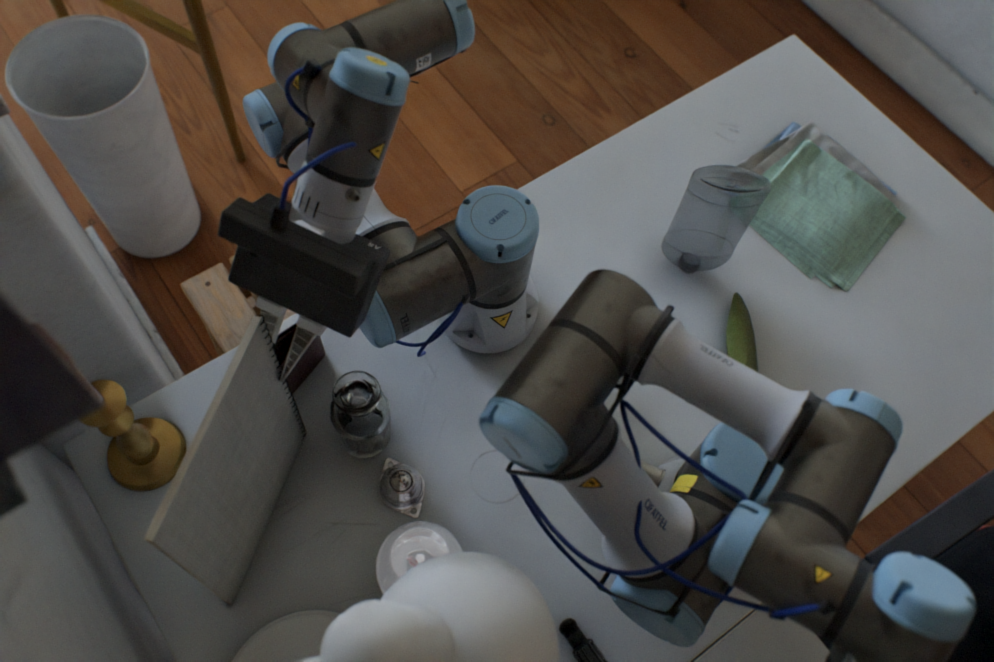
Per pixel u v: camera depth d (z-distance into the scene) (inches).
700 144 48.48
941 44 84.78
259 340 29.65
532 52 89.77
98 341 37.22
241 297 53.08
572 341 26.63
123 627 35.19
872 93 89.74
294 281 30.16
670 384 27.25
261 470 34.47
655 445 40.35
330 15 90.60
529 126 85.40
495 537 38.04
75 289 33.73
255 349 29.53
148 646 37.41
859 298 44.52
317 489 38.57
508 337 41.09
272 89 36.70
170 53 87.13
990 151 85.53
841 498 24.32
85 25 63.29
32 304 32.92
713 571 24.88
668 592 29.67
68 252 32.07
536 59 89.37
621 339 27.04
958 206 47.50
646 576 29.33
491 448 39.86
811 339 43.30
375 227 35.15
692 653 36.30
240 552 35.01
